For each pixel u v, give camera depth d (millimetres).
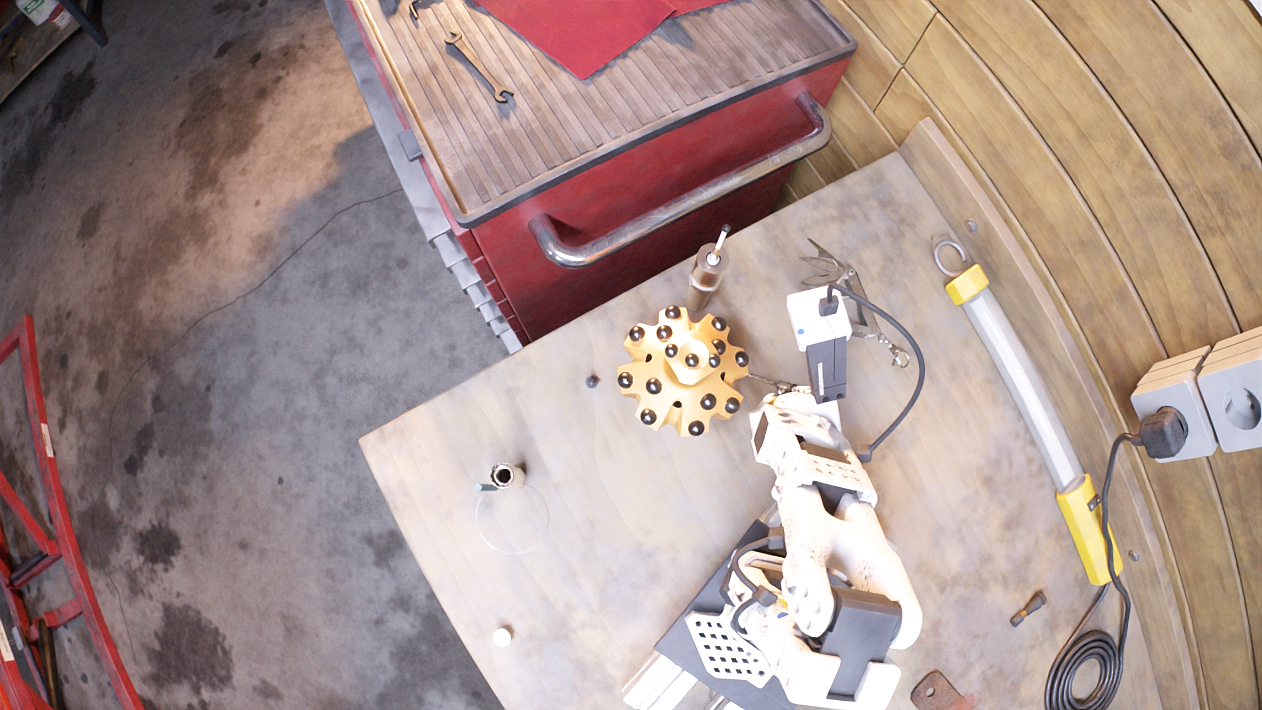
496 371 547
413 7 574
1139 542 462
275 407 1405
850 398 545
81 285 1481
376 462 524
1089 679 466
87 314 1457
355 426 1399
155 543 1299
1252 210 249
